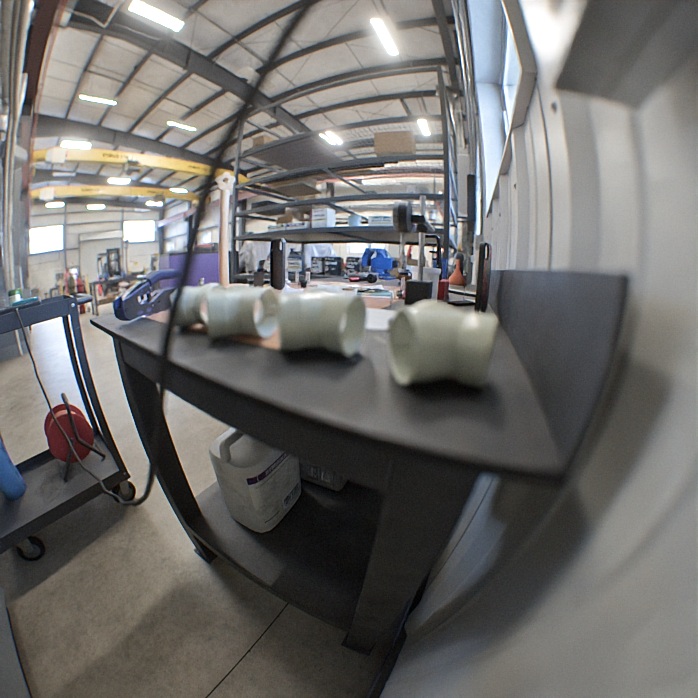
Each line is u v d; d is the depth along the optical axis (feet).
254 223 47.002
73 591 1.068
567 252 0.566
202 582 1.869
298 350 0.865
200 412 5.275
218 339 0.955
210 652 1.123
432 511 0.595
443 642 0.638
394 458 0.597
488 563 0.732
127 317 1.156
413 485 0.601
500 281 1.549
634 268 0.289
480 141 4.309
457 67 14.000
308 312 0.762
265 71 0.229
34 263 31.089
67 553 1.442
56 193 20.819
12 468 1.423
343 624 1.204
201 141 30.147
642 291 0.272
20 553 0.925
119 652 0.755
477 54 2.258
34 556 1.081
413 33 10.991
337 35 12.237
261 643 1.339
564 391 0.386
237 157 8.394
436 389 0.617
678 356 0.172
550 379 0.477
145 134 23.742
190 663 0.951
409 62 14.791
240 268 22.956
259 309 1.122
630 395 0.289
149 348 0.827
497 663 0.259
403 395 0.590
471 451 0.391
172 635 1.163
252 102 0.255
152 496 2.879
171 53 10.072
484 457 0.374
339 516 2.268
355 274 4.544
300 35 12.069
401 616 1.680
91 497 1.990
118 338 1.009
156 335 0.988
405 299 1.781
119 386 5.876
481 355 0.535
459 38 2.247
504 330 1.231
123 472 2.477
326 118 26.822
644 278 0.263
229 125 0.263
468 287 4.275
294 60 15.472
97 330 11.595
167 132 24.387
